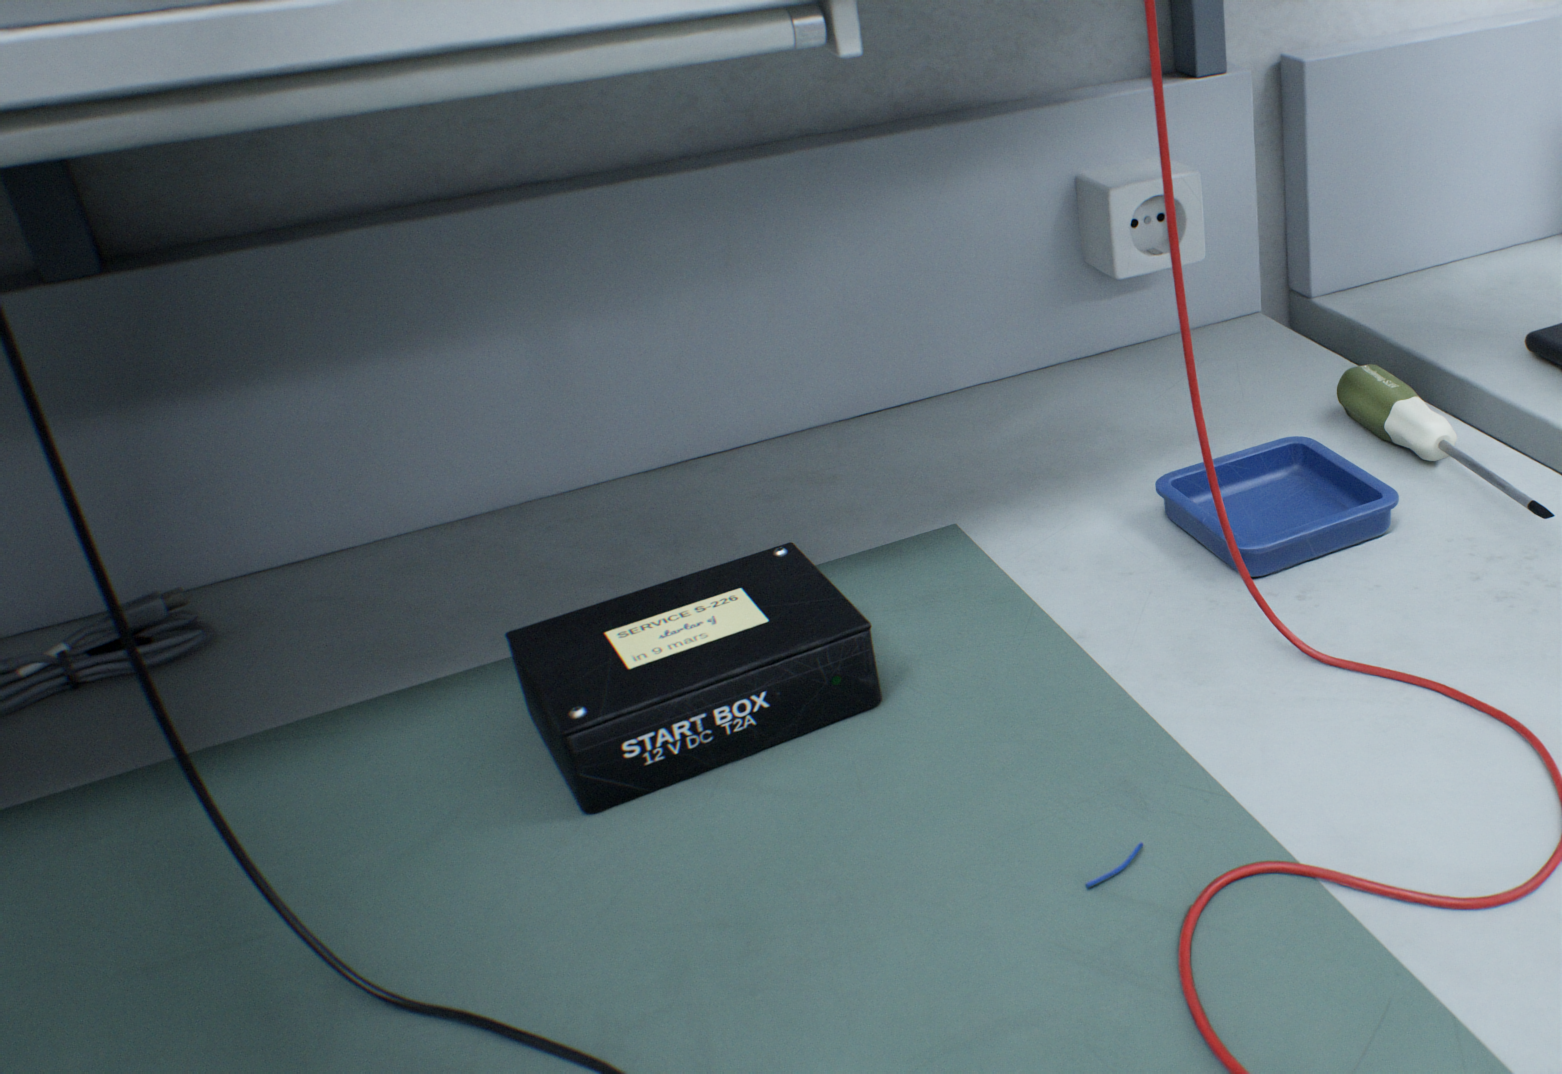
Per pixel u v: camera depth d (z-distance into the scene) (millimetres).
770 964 586
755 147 942
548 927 607
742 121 944
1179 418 996
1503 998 561
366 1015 570
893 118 992
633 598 736
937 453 964
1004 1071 537
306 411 847
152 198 806
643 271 912
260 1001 578
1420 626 775
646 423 945
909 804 665
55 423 790
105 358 791
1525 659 747
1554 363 1051
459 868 639
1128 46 1058
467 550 878
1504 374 1038
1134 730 705
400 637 800
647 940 599
